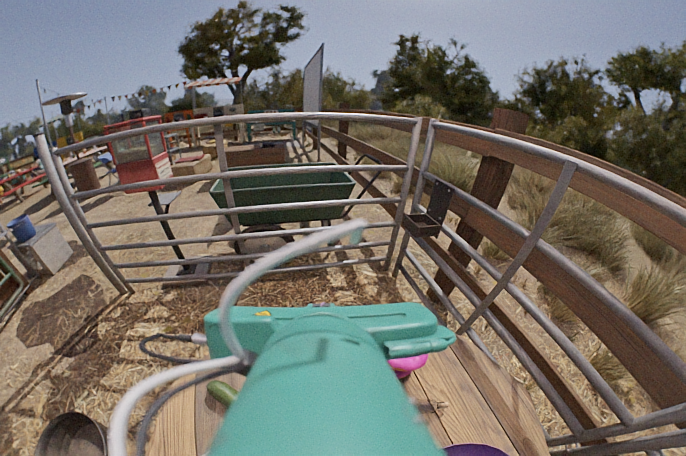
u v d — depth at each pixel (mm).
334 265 1497
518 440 260
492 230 878
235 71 16276
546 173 600
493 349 1044
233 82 5135
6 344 481
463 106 25980
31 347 574
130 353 846
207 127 8986
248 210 1105
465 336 1145
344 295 1439
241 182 1779
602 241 1710
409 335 158
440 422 348
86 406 472
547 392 442
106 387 615
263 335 149
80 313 955
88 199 2646
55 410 363
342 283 1538
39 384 424
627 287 1276
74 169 2300
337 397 53
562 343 448
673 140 3066
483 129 823
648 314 938
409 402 64
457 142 995
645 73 5607
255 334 149
